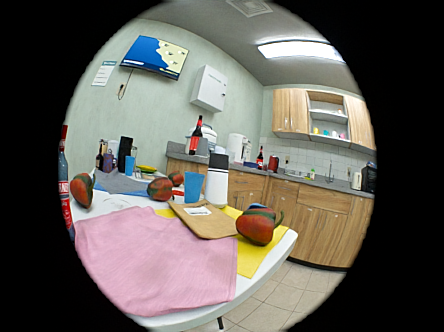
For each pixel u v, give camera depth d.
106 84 0.703
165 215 0.342
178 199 0.521
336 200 0.922
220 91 1.474
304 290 0.646
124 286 0.077
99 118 0.754
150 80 1.046
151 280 0.115
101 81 0.637
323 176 1.500
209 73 1.331
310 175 1.578
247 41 1.256
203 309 0.093
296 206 1.292
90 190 0.191
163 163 1.305
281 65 1.536
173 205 0.393
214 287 0.134
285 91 1.716
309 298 0.489
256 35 1.078
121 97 0.867
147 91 1.058
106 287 0.051
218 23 0.973
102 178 0.438
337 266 0.634
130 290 0.077
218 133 1.736
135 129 1.057
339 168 1.289
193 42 1.239
